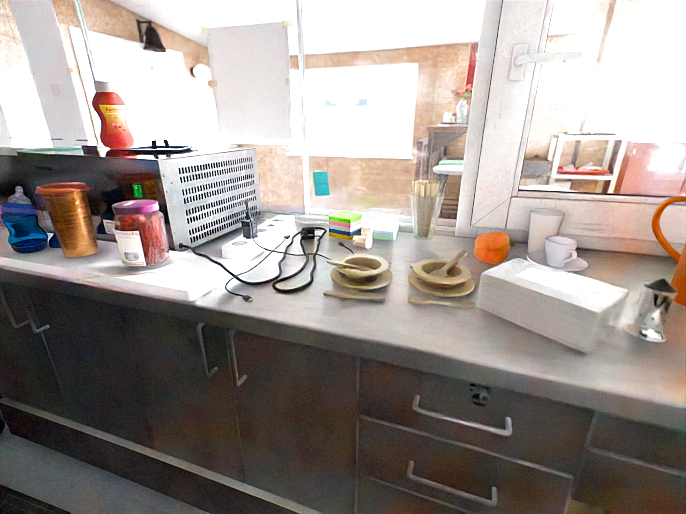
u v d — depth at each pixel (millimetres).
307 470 883
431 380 670
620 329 585
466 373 519
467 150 954
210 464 1020
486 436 670
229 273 752
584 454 620
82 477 1192
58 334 1057
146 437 1088
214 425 952
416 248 952
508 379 499
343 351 583
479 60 878
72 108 1389
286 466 906
